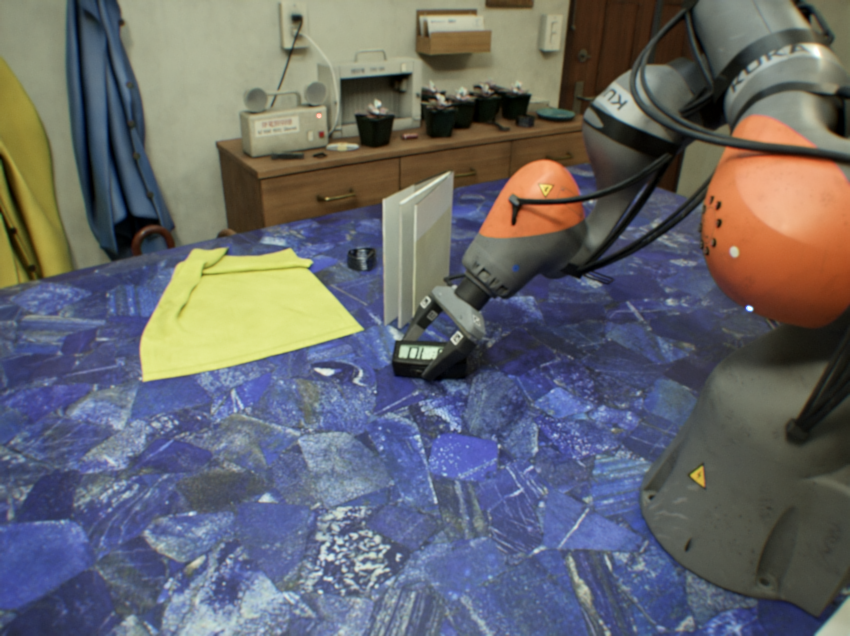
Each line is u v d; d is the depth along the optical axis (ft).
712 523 2.125
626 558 2.251
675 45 8.772
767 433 1.948
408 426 2.877
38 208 4.882
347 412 2.954
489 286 3.041
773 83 2.029
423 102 6.002
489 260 3.004
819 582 1.987
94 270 4.197
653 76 2.675
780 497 1.985
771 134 1.803
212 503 2.435
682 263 4.507
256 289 3.983
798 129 1.776
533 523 2.394
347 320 3.673
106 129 4.846
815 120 1.824
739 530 2.068
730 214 1.741
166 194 5.866
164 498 2.446
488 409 2.998
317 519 2.386
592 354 3.433
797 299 1.685
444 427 2.877
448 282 3.341
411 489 2.537
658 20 5.356
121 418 2.861
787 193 1.641
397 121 6.227
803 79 1.974
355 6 6.054
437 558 2.243
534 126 6.579
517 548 2.288
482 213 5.262
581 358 3.396
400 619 2.024
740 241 1.709
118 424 2.824
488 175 6.351
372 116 5.630
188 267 4.065
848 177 1.594
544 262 3.023
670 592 2.122
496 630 1.995
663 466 2.424
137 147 5.082
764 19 2.213
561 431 2.869
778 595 2.069
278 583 2.129
